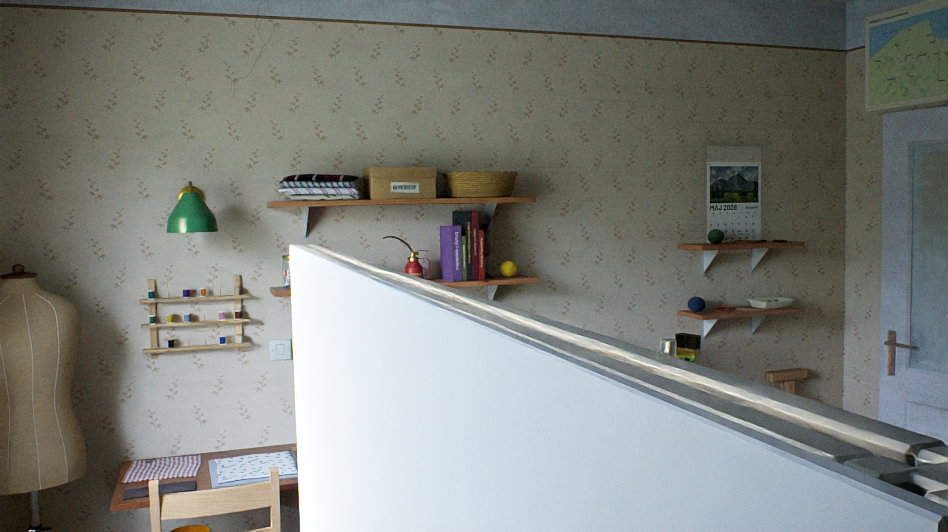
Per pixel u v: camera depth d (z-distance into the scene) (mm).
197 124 2943
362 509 658
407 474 487
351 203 2955
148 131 2889
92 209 2843
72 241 2827
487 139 3315
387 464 546
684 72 3604
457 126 3270
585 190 3475
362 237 3168
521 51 3342
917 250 3409
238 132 2992
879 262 3766
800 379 3918
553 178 3422
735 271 3755
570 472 255
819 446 160
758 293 3805
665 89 3577
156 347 2930
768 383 3855
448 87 3248
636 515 215
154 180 2905
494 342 321
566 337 315
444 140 3255
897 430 170
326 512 905
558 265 3453
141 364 2926
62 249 2818
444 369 395
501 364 314
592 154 3476
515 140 3356
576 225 3471
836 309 3967
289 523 3137
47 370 2509
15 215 2763
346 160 3130
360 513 669
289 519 3137
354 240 3158
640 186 3563
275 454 2913
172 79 2905
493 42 3300
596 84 3464
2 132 2735
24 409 2494
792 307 3682
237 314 2986
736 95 3702
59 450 2552
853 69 3860
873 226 3790
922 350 3414
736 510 172
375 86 3150
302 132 3069
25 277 2525
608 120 3492
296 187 2901
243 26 2975
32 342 2475
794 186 3839
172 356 2960
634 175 3550
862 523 137
